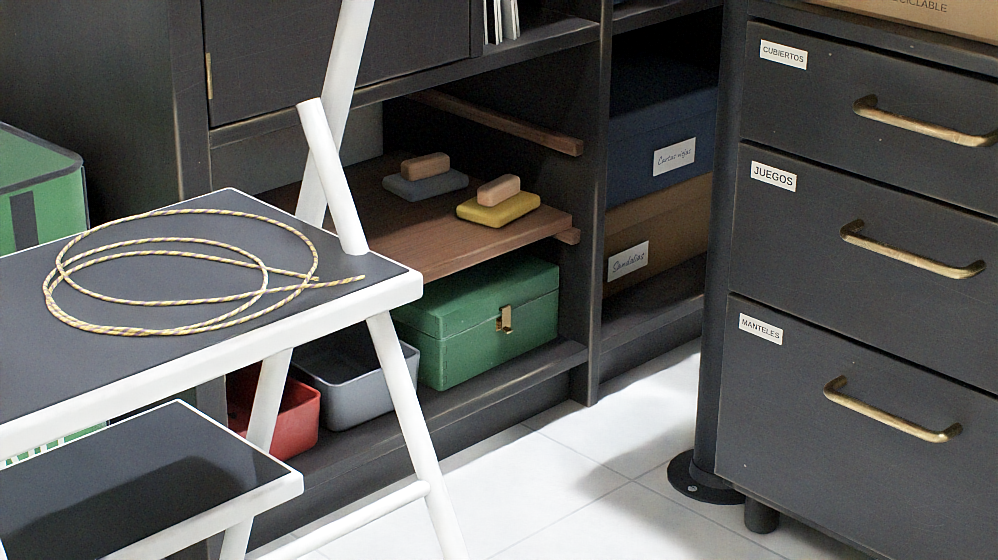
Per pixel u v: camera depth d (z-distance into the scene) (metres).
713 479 1.767
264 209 1.269
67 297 1.123
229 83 1.428
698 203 2.108
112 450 1.389
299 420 1.655
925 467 1.475
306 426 1.667
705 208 2.123
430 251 1.757
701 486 1.773
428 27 1.572
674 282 2.066
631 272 2.045
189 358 1.048
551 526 1.709
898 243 1.428
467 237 1.792
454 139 1.971
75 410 0.993
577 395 1.942
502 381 1.825
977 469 1.435
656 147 2.006
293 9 1.452
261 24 1.433
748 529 1.707
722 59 1.600
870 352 1.483
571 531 1.701
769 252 1.535
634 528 1.707
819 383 1.537
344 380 1.815
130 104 1.444
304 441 1.673
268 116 1.470
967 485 1.447
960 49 1.333
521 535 1.693
